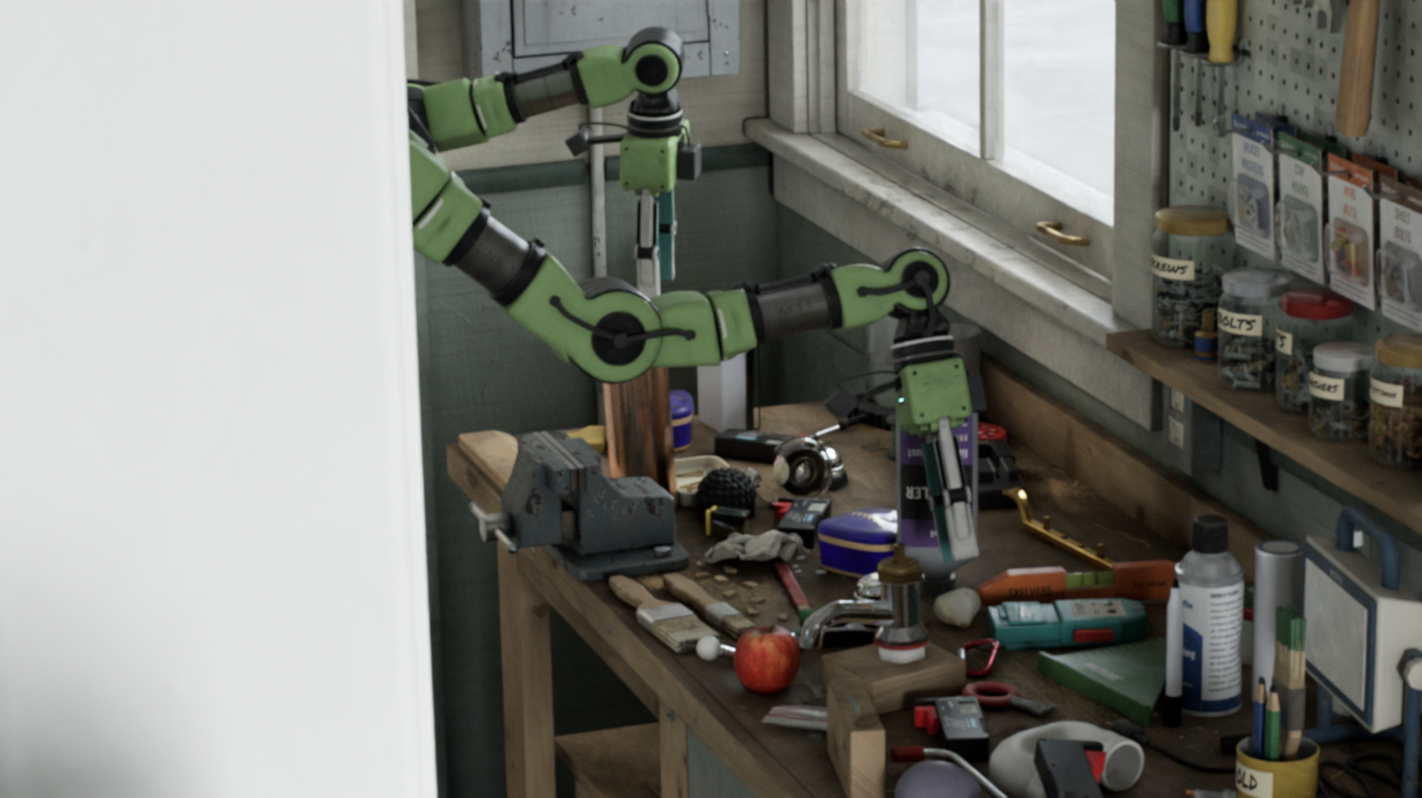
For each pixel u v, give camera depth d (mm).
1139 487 4191
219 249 746
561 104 4357
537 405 5261
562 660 5375
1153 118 4055
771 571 4069
